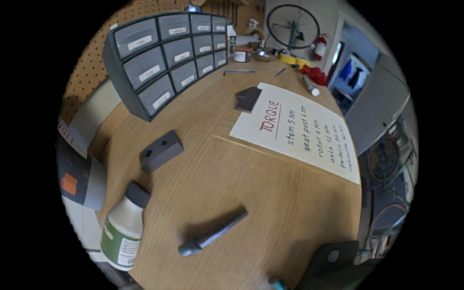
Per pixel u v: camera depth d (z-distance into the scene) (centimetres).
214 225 9.6
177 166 13.0
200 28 14.7
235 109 18.1
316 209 10.0
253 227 9.5
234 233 9.2
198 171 12.8
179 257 6.7
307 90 27.2
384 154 41.4
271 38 96.6
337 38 39.9
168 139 12.7
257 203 11.0
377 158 85.9
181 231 8.7
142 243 6.4
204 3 13.5
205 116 18.1
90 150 8.2
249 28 53.4
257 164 13.5
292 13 45.2
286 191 11.6
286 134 15.7
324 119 18.9
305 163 13.3
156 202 10.1
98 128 10.9
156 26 6.1
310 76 33.1
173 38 11.3
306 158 13.6
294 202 10.9
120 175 11.1
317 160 13.4
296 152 14.1
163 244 7.3
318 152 14.1
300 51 95.0
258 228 9.5
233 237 8.9
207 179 12.3
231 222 9.1
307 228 8.9
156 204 10.0
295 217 9.8
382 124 39.7
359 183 10.6
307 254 6.8
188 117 18.0
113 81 8.9
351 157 13.6
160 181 11.7
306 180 12.3
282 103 20.3
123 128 17.3
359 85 132.3
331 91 221.5
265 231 9.2
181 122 17.3
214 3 16.3
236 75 28.8
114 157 12.8
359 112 90.8
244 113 17.9
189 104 20.2
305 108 20.2
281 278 5.3
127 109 19.1
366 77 91.9
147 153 11.7
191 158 13.7
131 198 6.9
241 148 14.7
